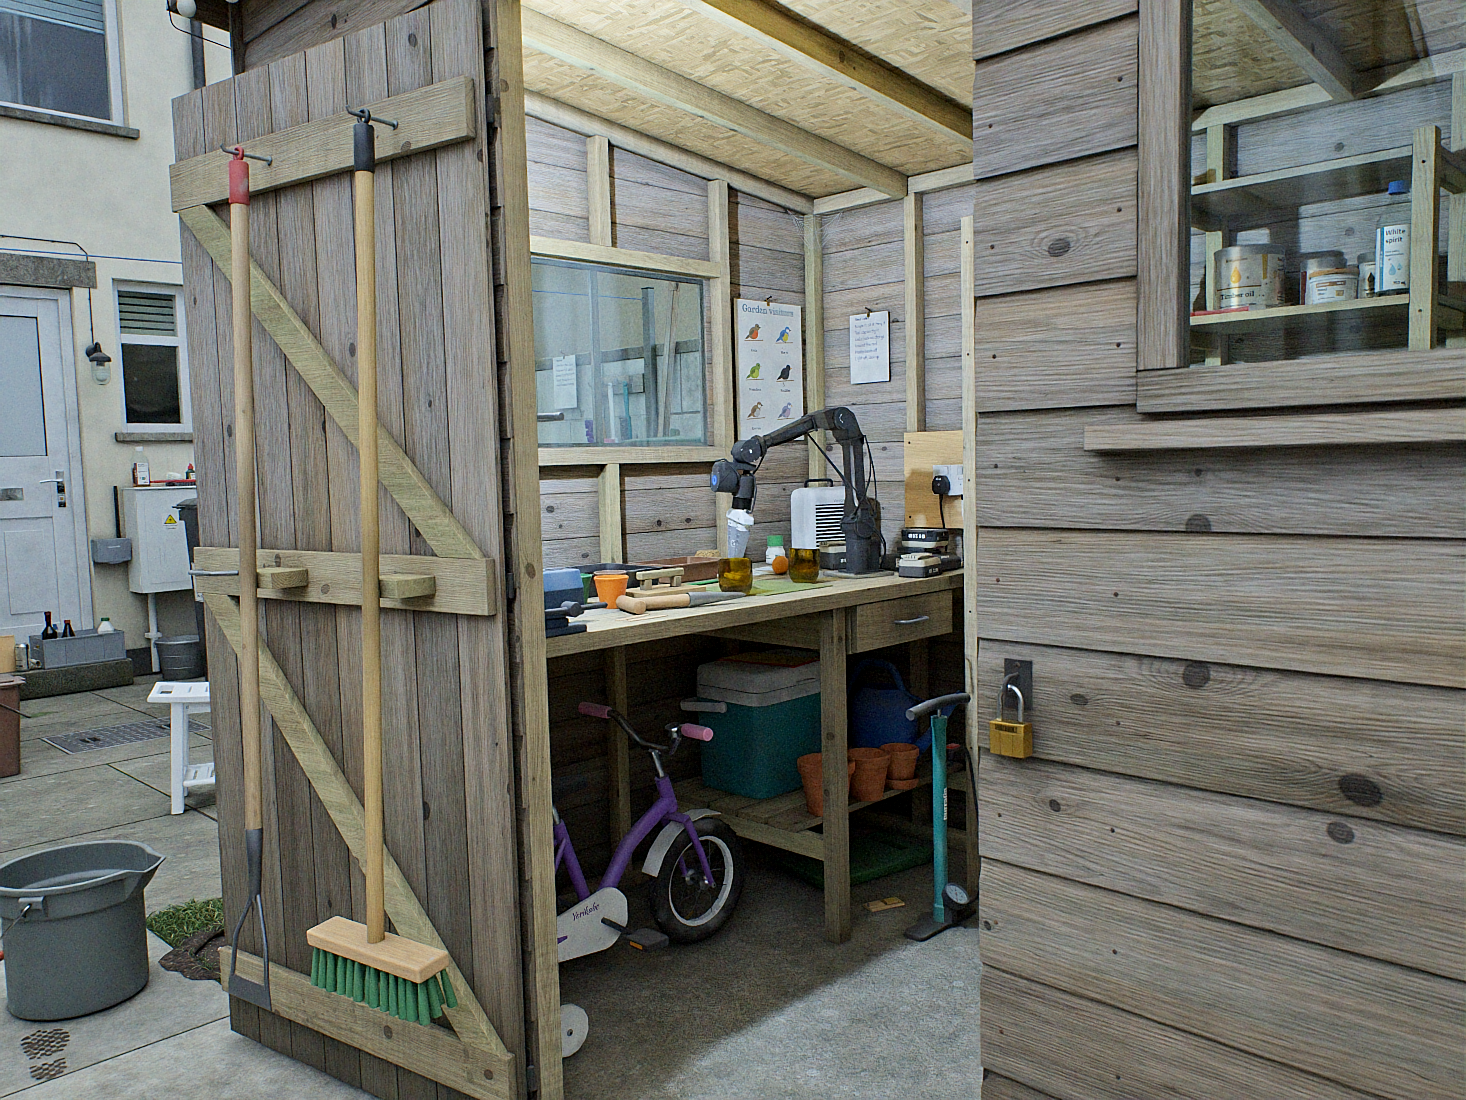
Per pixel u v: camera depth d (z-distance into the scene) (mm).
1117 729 1118
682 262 3184
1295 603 992
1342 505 960
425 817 1954
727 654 3391
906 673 3515
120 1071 2244
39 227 6232
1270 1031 1036
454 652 1878
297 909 2189
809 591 2669
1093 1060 1163
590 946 2481
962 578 3000
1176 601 1066
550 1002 1905
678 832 2685
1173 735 1078
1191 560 1054
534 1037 1887
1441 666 918
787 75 2648
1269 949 1034
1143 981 1119
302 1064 2254
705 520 3349
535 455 1840
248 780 2008
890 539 3519
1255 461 1007
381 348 1919
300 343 2009
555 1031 1915
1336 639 971
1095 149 1088
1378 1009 970
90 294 6421
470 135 1744
